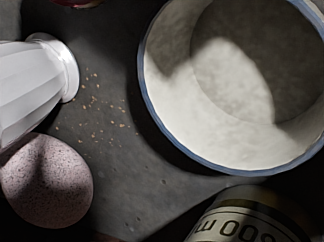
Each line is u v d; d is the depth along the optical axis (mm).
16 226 393
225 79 211
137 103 256
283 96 199
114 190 306
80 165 282
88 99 276
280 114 204
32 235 379
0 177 279
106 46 248
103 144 289
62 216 270
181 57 210
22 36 281
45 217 267
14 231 387
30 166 266
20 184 264
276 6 182
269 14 185
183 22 196
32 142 278
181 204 277
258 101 207
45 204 263
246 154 196
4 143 221
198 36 208
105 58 253
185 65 214
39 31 271
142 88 195
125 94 258
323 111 172
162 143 260
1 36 293
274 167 179
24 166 267
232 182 246
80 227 383
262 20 188
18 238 377
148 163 275
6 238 379
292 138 187
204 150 200
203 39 207
